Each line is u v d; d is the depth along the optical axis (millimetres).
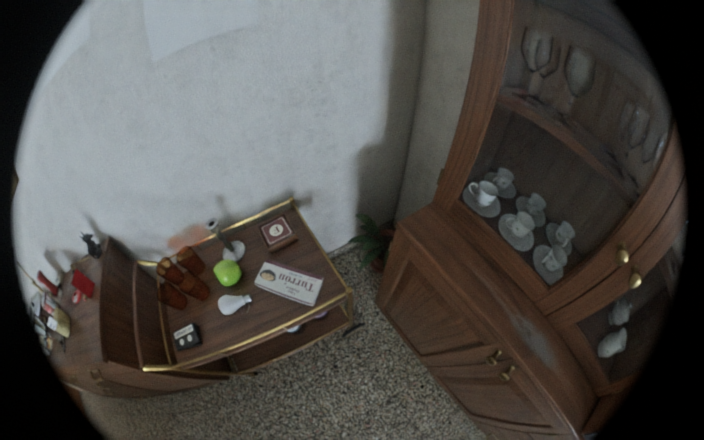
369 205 1152
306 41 448
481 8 188
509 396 287
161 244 567
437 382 763
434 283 471
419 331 673
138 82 256
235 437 494
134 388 296
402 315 759
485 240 432
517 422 247
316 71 530
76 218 255
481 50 245
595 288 173
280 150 650
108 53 136
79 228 275
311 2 365
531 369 228
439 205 537
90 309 202
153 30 195
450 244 465
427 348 672
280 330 474
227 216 689
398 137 915
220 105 446
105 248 351
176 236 595
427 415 636
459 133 386
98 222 339
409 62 658
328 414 676
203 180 550
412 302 629
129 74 224
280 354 746
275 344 776
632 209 95
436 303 498
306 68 508
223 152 538
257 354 734
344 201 1010
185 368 351
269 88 494
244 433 529
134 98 273
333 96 618
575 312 217
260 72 448
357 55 551
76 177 219
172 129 399
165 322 532
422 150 932
